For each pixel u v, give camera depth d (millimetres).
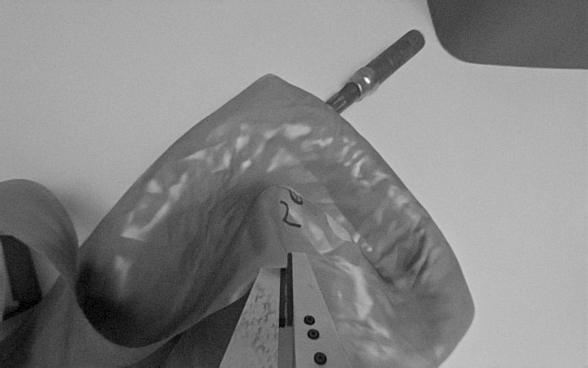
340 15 345
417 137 313
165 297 192
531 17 282
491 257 286
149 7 308
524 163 324
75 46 283
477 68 354
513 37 309
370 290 199
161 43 298
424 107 325
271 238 123
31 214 149
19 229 136
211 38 309
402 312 215
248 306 94
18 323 214
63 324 151
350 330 192
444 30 343
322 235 203
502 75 357
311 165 250
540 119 346
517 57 344
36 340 177
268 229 129
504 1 276
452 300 215
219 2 324
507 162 321
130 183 254
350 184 250
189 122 279
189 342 160
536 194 315
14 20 281
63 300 164
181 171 209
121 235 187
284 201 191
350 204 257
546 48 329
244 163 229
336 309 196
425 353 197
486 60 348
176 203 205
